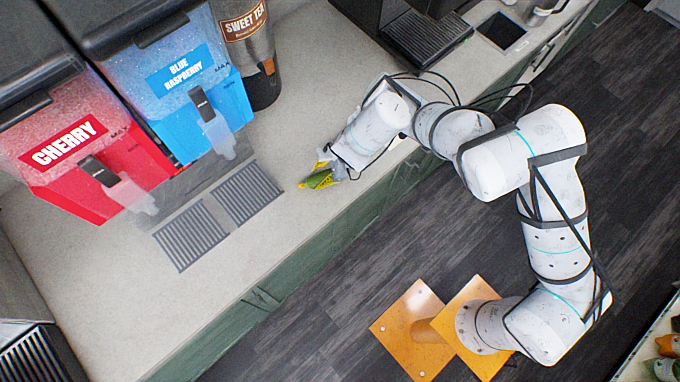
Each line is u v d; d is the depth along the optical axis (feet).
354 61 4.499
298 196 3.846
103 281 3.507
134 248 3.626
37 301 3.317
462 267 6.542
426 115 2.652
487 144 1.950
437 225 6.821
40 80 1.484
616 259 6.624
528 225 2.181
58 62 1.489
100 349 3.290
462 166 2.068
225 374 5.876
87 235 3.669
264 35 3.382
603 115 7.744
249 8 3.009
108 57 1.616
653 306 6.331
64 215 3.742
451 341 3.626
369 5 4.167
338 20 4.738
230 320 4.356
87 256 3.592
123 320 3.381
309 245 4.353
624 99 7.899
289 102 4.271
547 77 8.089
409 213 6.901
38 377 3.155
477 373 3.524
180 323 3.377
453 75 4.438
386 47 4.412
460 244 6.694
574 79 8.077
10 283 3.167
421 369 5.897
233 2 2.869
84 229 3.691
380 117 2.710
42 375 3.157
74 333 3.336
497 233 6.778
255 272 3.554
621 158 7.375
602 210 6.965
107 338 3.324
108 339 3.321
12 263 3.395
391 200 6.018
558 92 7.946
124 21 1.560
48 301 3.435
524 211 2.139
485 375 3.519
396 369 5.929
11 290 3.113
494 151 1.911
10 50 1.478
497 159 1.895
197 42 2.320
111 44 1.576
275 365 5.932
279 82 4.179
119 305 3.429
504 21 4.853
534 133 1.900
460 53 4.563
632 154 7.411
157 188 3.156
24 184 3.861
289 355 5.988
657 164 7.335
